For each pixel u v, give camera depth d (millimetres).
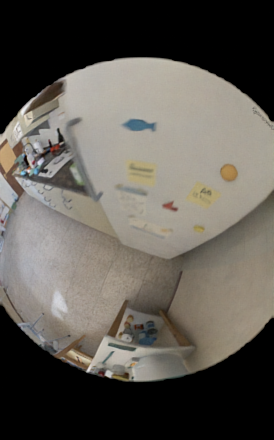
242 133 71
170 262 1162
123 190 347
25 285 738
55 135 703
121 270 1109
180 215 360
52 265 1038
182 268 1096
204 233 400
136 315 708
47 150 831
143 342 445
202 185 220
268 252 168
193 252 986
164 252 877
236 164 132
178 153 179
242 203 196
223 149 124
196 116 96
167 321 576
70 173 521
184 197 281
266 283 113
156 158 208
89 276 1046
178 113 104
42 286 850
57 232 1265
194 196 261
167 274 1097
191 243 532
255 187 137
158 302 941
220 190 206
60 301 814
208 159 160
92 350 442
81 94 70
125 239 928
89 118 139
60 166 563
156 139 167
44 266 1006
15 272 766
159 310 886
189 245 566
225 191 201
